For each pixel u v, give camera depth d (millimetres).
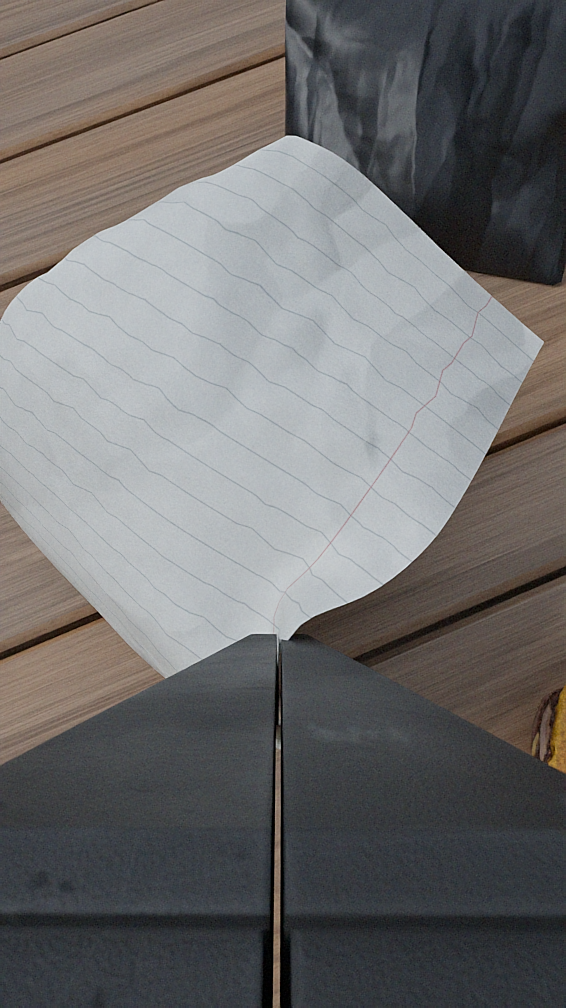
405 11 255
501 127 257
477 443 144
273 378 137
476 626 235
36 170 357
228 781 50
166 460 142
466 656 232
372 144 268
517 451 260
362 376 140
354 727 65
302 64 273
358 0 259
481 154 261
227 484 139
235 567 142
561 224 277
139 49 389
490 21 249
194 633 142
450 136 260
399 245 148
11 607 258
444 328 149
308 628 242
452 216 274
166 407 141
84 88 380
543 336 280
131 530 148
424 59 255
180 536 142
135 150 354
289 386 137
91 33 400
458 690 227
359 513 138
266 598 142
